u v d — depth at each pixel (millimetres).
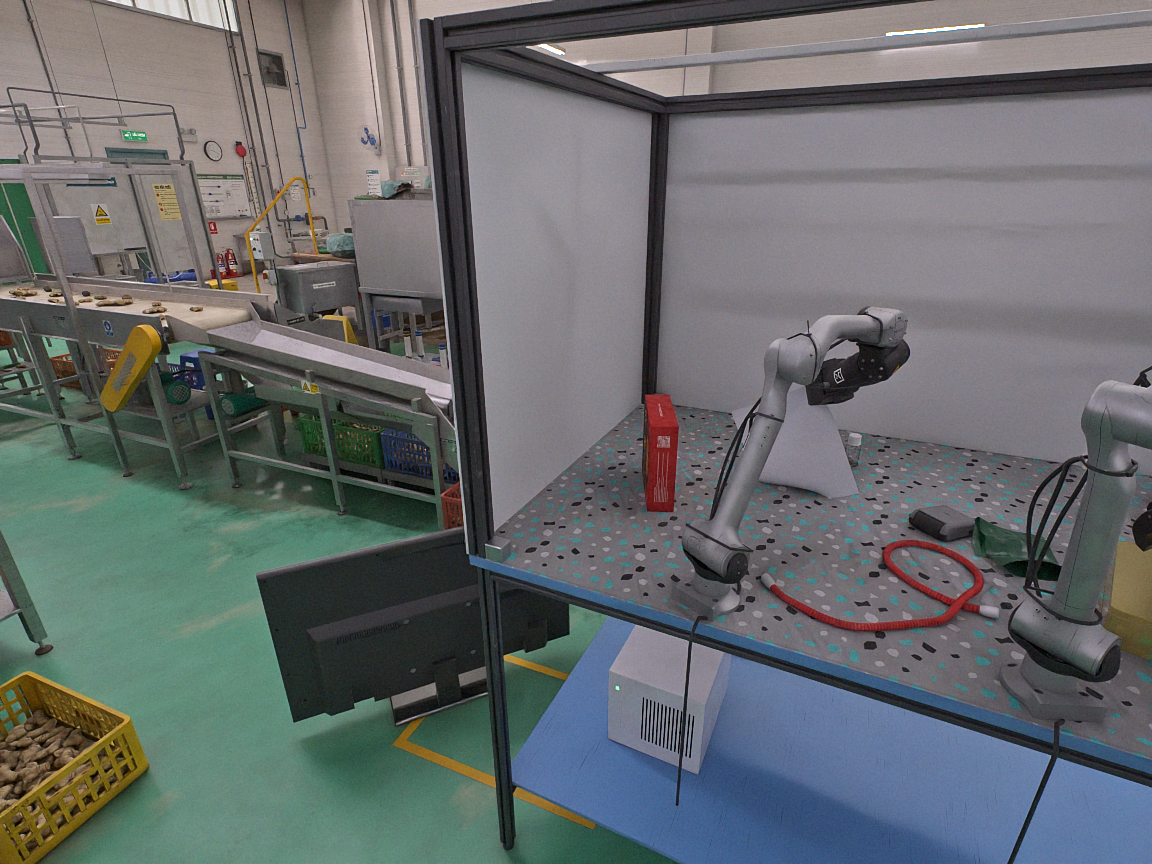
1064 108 1372
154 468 3713
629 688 1531
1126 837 1392
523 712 1995
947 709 894
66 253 4398
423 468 3354
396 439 3314
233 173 11054
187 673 2164
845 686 967
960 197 1510
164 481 3551
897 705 939
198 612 2469
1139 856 1354
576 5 773
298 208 12437
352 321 7608
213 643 2303
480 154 1049
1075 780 1521
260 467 3719
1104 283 1450
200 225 7558
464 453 1136
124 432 3529
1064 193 1423
